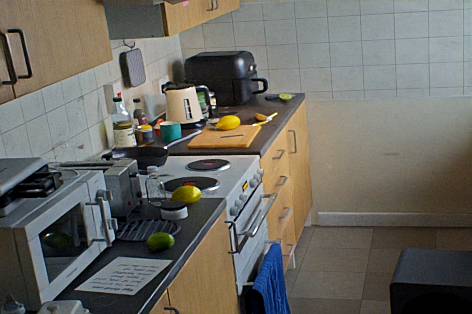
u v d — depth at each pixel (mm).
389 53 3975
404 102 4053
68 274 1891
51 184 1853
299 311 3398
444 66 3944
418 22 3890
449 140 4080
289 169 3663
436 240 4067
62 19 2078
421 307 2873
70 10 2126
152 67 3753
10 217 1761
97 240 2022
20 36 1809
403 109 4067
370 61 4009
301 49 4058
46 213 1790
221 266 2446
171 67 4029
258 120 3525
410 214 4262
